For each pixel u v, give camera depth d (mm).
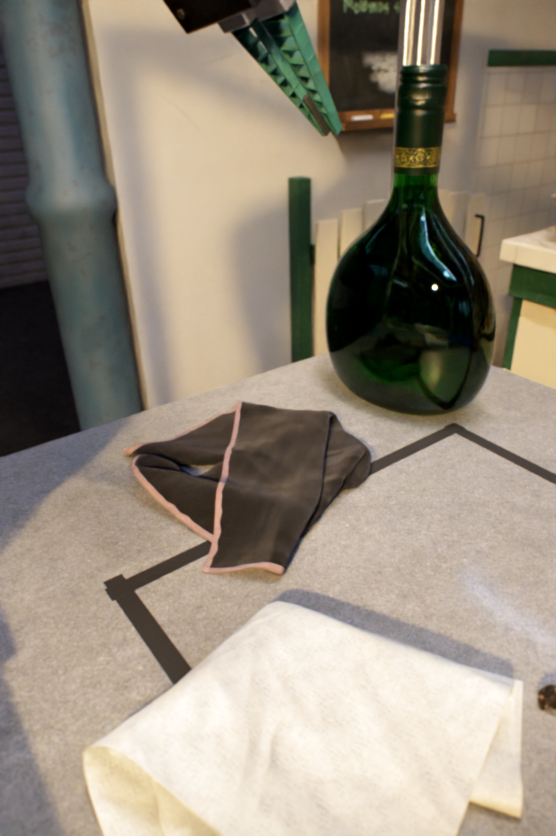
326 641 305
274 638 306
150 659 326
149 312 1665
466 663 319
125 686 312
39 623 350
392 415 557
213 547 401
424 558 390
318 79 402
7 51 1283
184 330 1750
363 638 306
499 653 324
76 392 1666
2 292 4065
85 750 261
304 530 410
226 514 413
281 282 1885
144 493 460
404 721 275
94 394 1641
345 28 1671
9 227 4013
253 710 273
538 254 1092
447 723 272
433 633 337
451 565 384
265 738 267
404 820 245
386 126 1796
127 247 1560
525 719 291
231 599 363
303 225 1784
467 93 2031
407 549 398
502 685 281
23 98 1314
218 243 1707
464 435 523
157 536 415
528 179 2381
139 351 1704
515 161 2296
